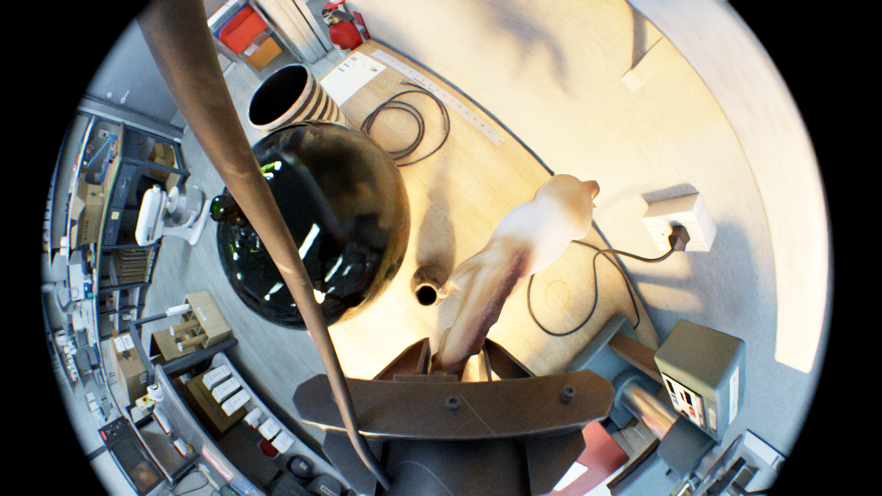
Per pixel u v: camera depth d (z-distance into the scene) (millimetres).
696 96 104
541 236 155
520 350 549
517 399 68
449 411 67
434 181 527
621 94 204
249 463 1185
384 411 68
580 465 401
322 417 64
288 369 1444
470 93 506
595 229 553
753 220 112
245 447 1279
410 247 541
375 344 562
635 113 209
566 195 151
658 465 281
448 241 537
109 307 969
